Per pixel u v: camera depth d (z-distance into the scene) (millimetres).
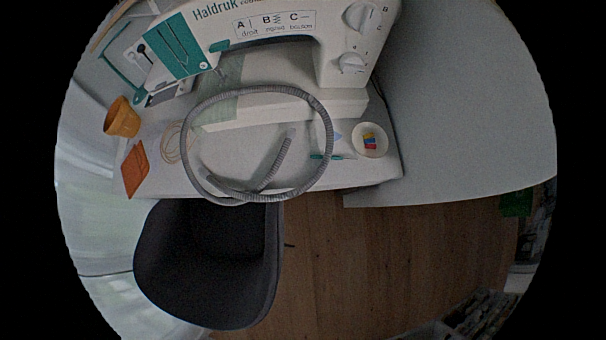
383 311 872
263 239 582
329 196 1090
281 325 857
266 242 371
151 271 307
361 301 905
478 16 60
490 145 128
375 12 135
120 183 341
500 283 734
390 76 361
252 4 128
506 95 82
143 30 230
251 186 344
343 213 1063
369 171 352
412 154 327
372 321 852
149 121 393
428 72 225
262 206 613
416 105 287
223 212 610
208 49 178
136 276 246
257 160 358
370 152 358
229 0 114
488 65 94
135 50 277
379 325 837
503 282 719
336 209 1069
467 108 159
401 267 959
